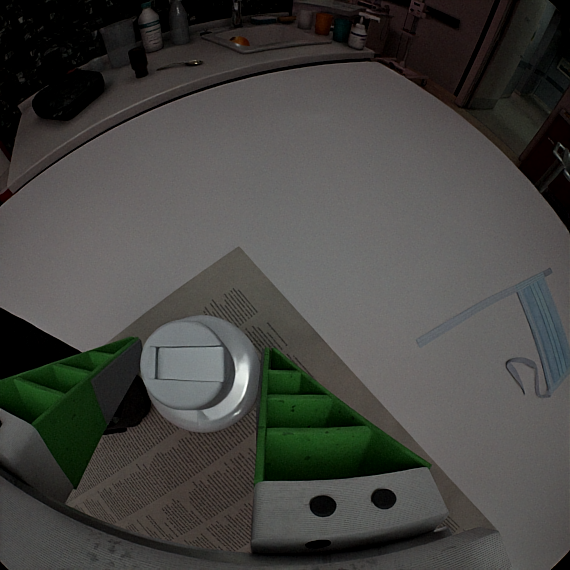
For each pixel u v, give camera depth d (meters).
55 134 0.442
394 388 0.243
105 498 0.177
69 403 0.055
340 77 0.495
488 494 0.188
